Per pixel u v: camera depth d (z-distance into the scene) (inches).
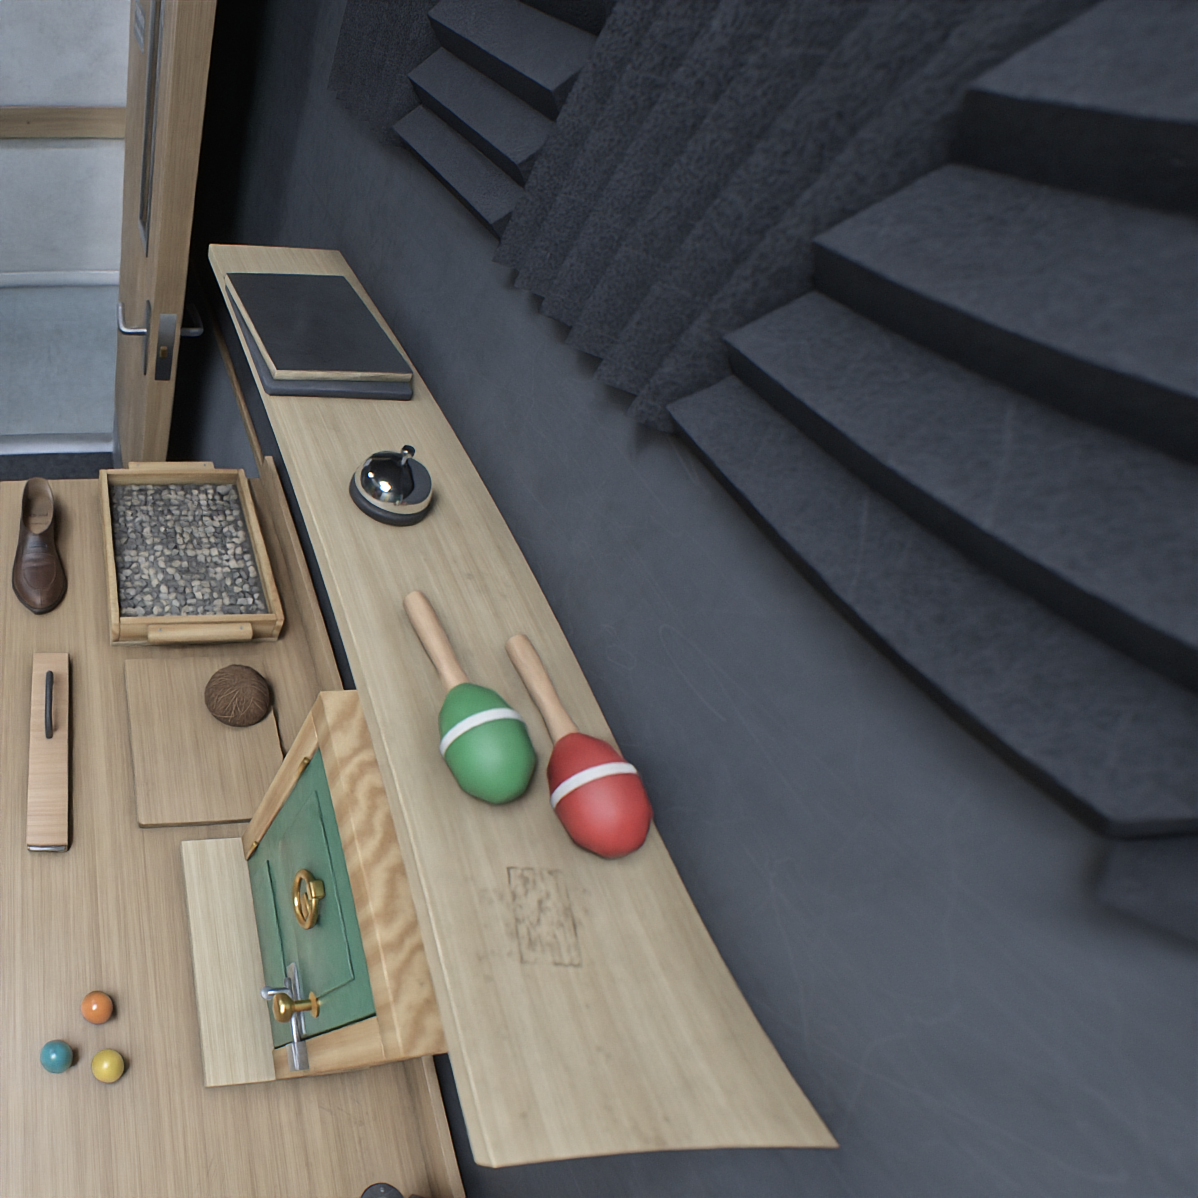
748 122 14.96
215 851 39.01
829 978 14.55
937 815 12.78
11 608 49.72
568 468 22.52
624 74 17.33
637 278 17.75
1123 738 10.32
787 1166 15.67
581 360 21.38
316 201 43.43
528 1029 15.96
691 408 16.03
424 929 18.03
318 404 30.53
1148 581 9.92
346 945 23.67
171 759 42.43
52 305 143.17
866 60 13.04
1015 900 12.02
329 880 25.38
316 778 27.13
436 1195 29.24
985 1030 12.51
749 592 16.03
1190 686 10.14
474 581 24.60
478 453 28.11
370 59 31.98
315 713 26.90
